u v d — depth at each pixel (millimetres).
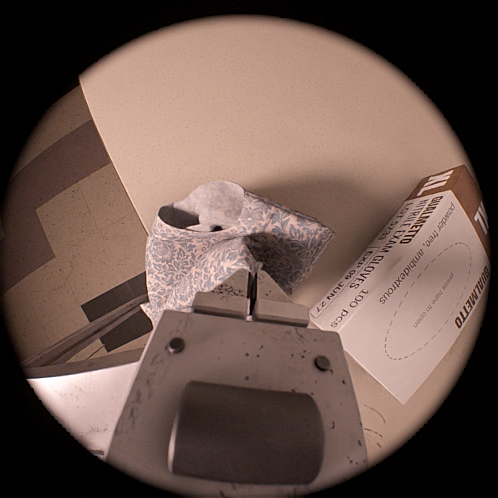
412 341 187
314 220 159
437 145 253
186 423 51
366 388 261
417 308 186
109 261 1095
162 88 226
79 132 1048
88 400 243
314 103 239
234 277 128
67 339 431
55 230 1065
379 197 250
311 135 240
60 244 1071
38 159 1035
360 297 191
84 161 1060
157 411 62
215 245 199
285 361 81
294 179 241
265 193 240
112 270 1099
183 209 215
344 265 250
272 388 72
